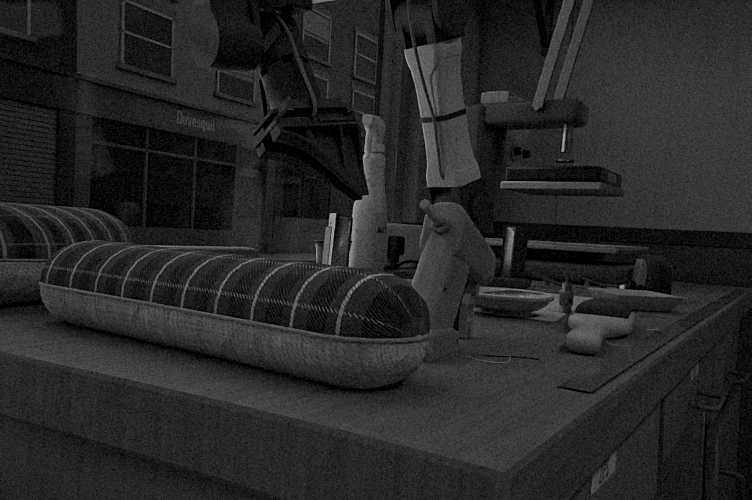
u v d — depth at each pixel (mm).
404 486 273
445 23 885
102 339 459
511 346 525
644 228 1662
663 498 1142
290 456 303
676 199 1629
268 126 704
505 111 1466
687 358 665
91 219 664
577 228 1741
